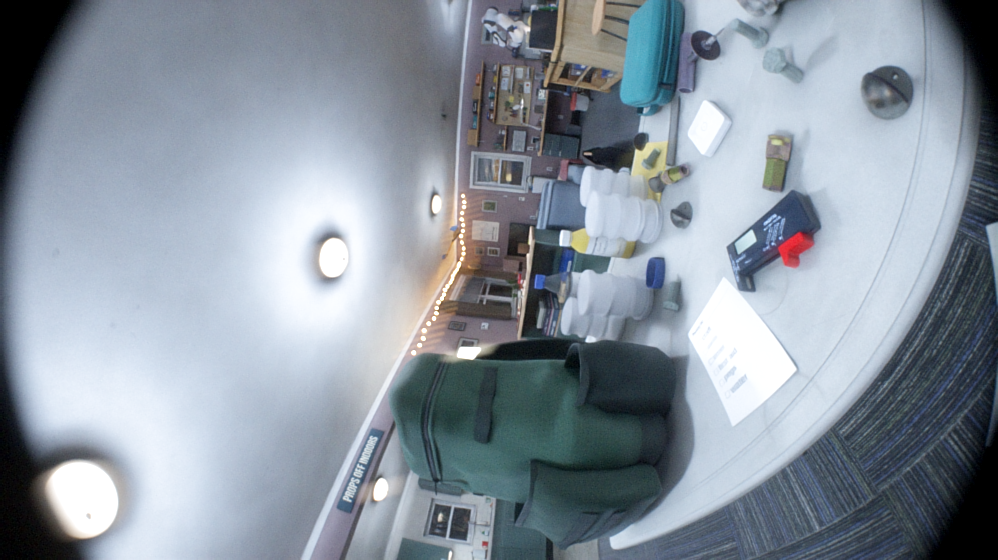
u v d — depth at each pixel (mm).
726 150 245
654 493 229
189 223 590
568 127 4203
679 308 345
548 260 2179
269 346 1121
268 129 918
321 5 876
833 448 283
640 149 497
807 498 287
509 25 1749
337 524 1287
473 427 314
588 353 312
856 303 87
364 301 2276
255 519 695
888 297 60
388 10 1523
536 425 292
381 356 2687
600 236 523
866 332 75
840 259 104
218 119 608
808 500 280
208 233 698
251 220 949
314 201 1438
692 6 239
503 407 322
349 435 1941
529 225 5309
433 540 2582
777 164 155
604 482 239
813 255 132
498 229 5625
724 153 249
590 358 304
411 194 3101
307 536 1056
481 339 3759
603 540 1353
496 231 5649
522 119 4467
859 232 86
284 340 1252
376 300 2519
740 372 203
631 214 555
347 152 1686
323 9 908
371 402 2427
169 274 512
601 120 3023
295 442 1234
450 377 373
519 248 1844
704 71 259
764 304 187
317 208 1482
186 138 483
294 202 1254
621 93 454
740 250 212
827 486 245
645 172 484
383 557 2148
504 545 2330
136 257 357
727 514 550
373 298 2452
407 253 3241
